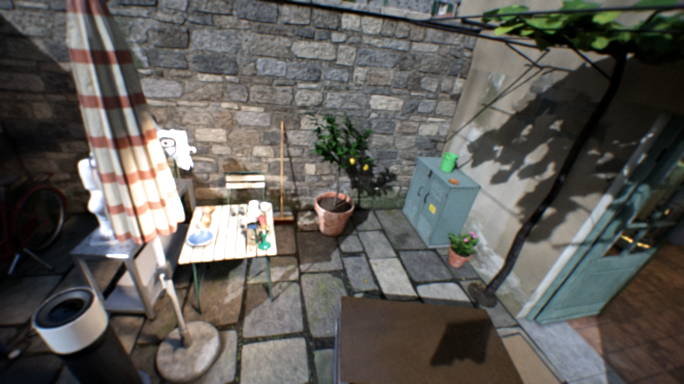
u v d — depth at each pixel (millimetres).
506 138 2693
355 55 2879
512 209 2624
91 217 3164
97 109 994
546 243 2282
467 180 3110
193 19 2443
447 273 3027
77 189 3034
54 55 2367
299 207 3762
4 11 2142
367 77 3031
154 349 1977
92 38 889
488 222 2926
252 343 2110
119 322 2119
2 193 2103
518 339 2379
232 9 2471
